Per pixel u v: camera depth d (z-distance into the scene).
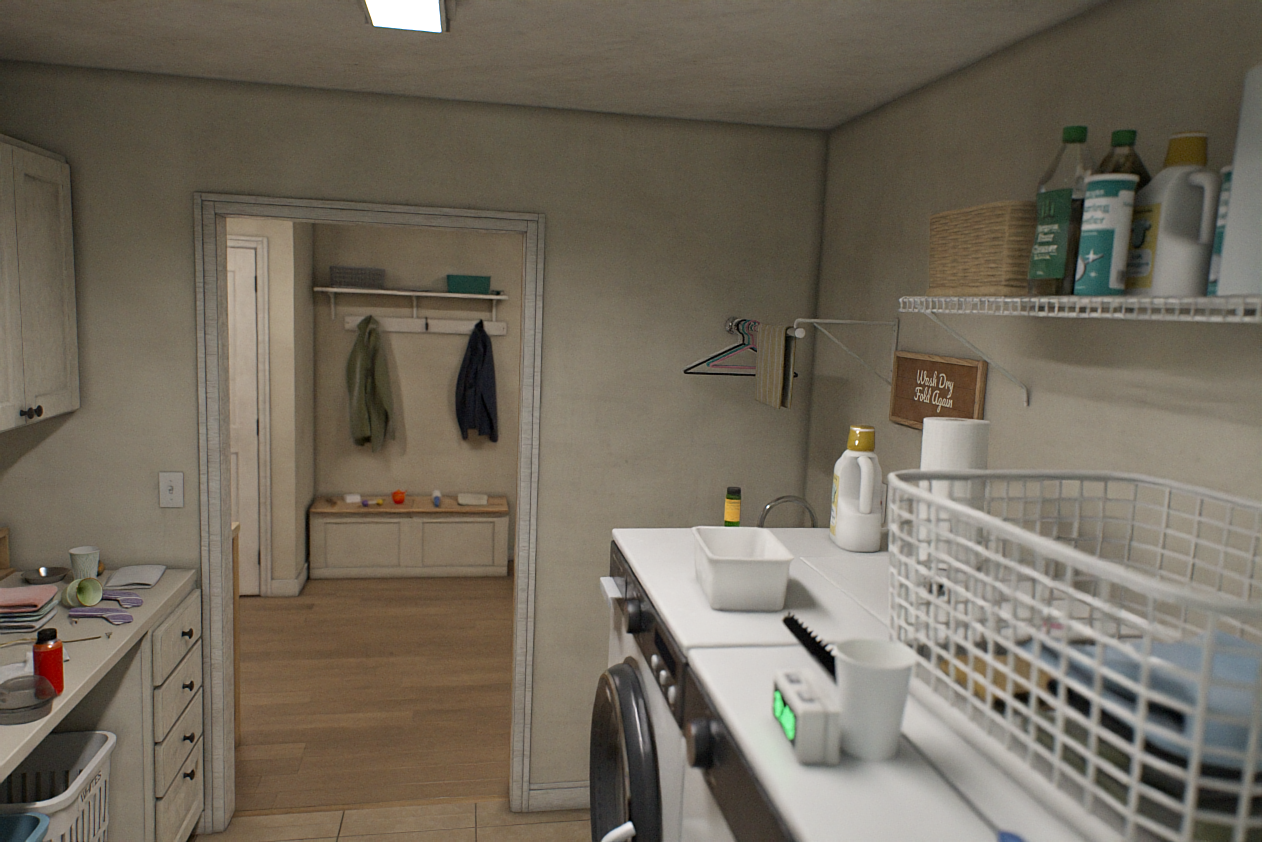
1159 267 1.419
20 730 1.892
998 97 2.184
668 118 3.099
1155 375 1.675
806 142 3.196
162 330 2.904
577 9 1.995
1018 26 1.996
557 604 3.259
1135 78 1.742
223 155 2.868
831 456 3.124
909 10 1.916
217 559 3.019
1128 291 1.483
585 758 3.357
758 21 2.026
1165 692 0.893
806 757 0.987
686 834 1.320
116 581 2.788
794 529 2.054
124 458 2.935
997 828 0.857
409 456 6.295
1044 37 2.017
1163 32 1.676
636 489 3.254
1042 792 0.924
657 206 3.132
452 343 6.245
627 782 1.513
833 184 3.150
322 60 2.537
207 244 2.886
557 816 3.312
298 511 5.622
